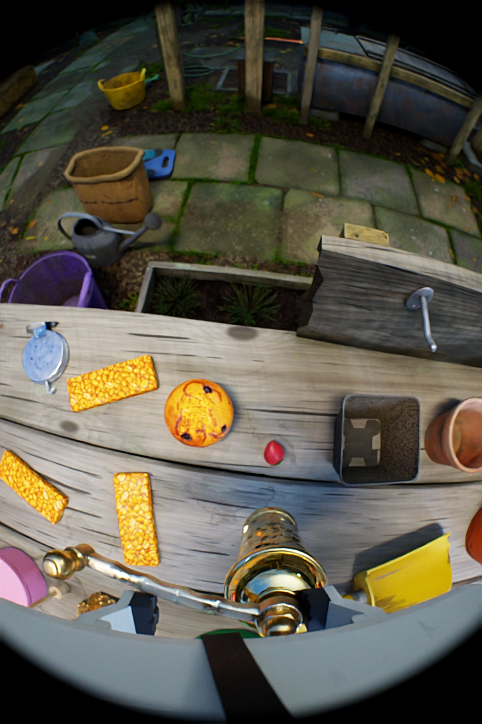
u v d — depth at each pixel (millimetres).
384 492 359
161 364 411
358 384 397
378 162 1567
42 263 1105
